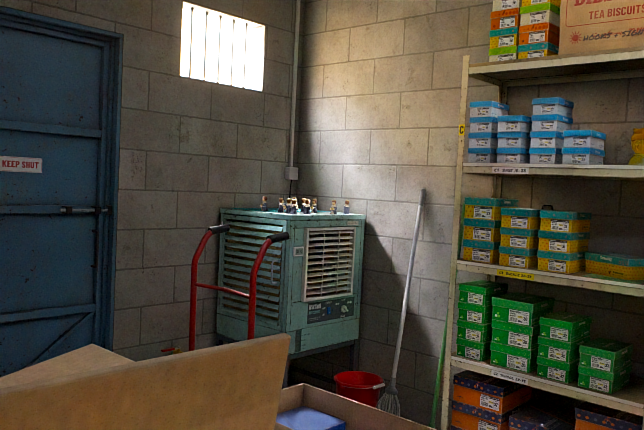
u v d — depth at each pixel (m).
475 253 2.866
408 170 3.556
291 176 4.066
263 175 3.946
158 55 3.335
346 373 3.658
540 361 2.647
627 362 2.572
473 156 2.866
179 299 3.543
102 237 3.245
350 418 2.097
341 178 3.897
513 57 2.827
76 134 3.105
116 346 3.272
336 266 3.568
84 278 3.222
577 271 2.655
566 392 2.555
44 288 3.073
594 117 2.863
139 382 0.182
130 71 3.221
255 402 0.221
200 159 3.582
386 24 3.659
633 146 2.538
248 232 3.500
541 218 2.654
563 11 2.583
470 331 2.876
